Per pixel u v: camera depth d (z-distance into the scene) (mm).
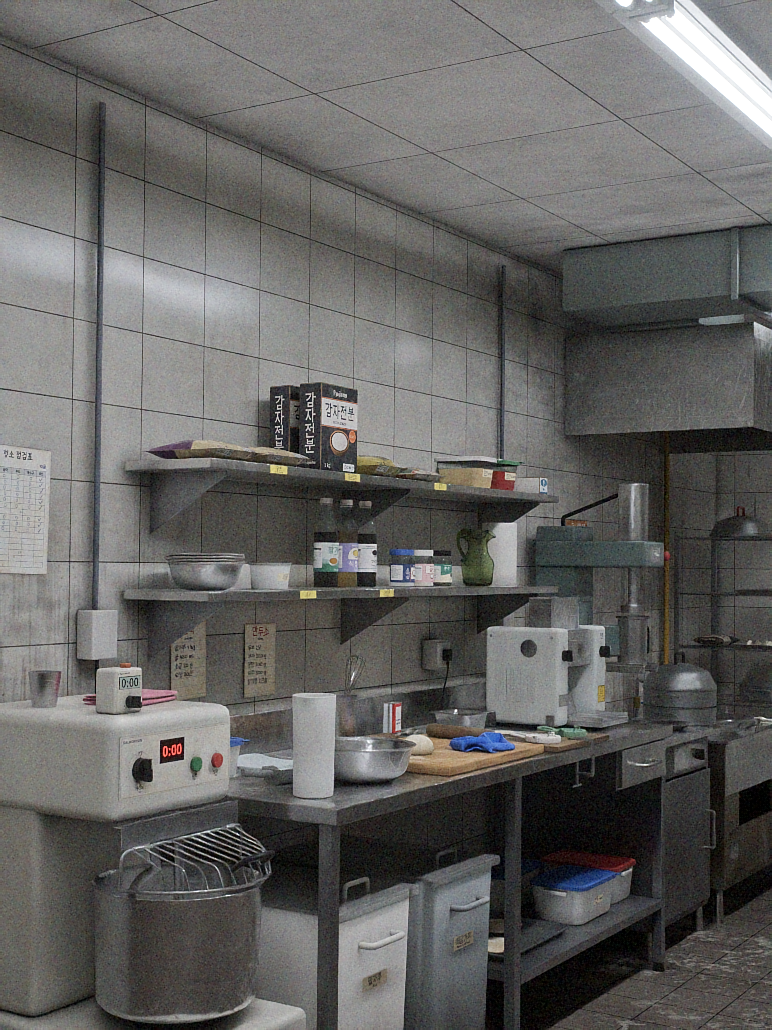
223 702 3942
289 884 3735
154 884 3175
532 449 5606
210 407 3902
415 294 4845
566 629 4927
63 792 2934
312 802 3236
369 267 4598
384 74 3493
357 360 4533
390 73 3486
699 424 5549
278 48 3326
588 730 4722
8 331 3280
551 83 3547
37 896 2990
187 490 3606
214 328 3920
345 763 3474
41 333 3368
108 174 3567
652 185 4480
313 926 3263
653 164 4248
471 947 3791
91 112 3518
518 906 3956
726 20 3134
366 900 3603
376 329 4631
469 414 5166
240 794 3339
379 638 4634
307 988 3271
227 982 2888
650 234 5137
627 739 4577
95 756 2889
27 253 3332
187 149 3828
